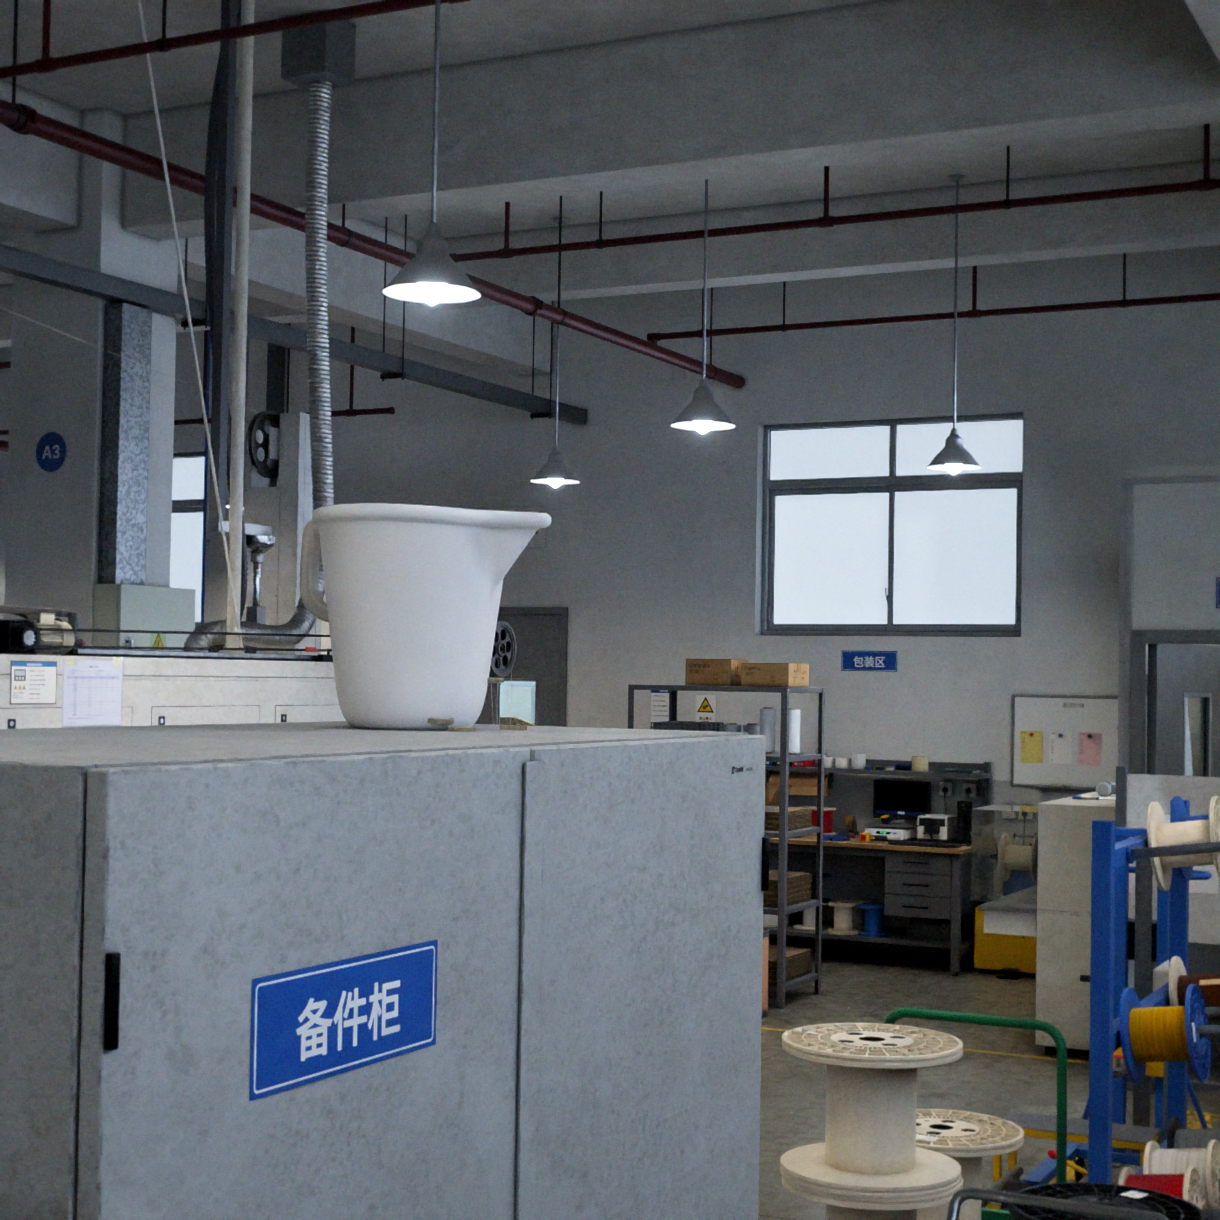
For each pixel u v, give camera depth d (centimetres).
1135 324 1231.1
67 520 973.8
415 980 125.2
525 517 168.1
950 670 1279.2
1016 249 1078.6
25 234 993.5
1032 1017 1054.2
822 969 1215.8
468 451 1456.6
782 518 1355.3
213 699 695.6
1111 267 1239.3
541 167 871.2
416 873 125.4
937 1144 455.8
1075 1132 616.0
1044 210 1072.0
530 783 138.2
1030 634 1255.4
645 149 847.4
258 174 944.5
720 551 1358.5
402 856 123.9
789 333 1340.1
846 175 1078.3
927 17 789.9
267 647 795.6
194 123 964.0
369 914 120.5
